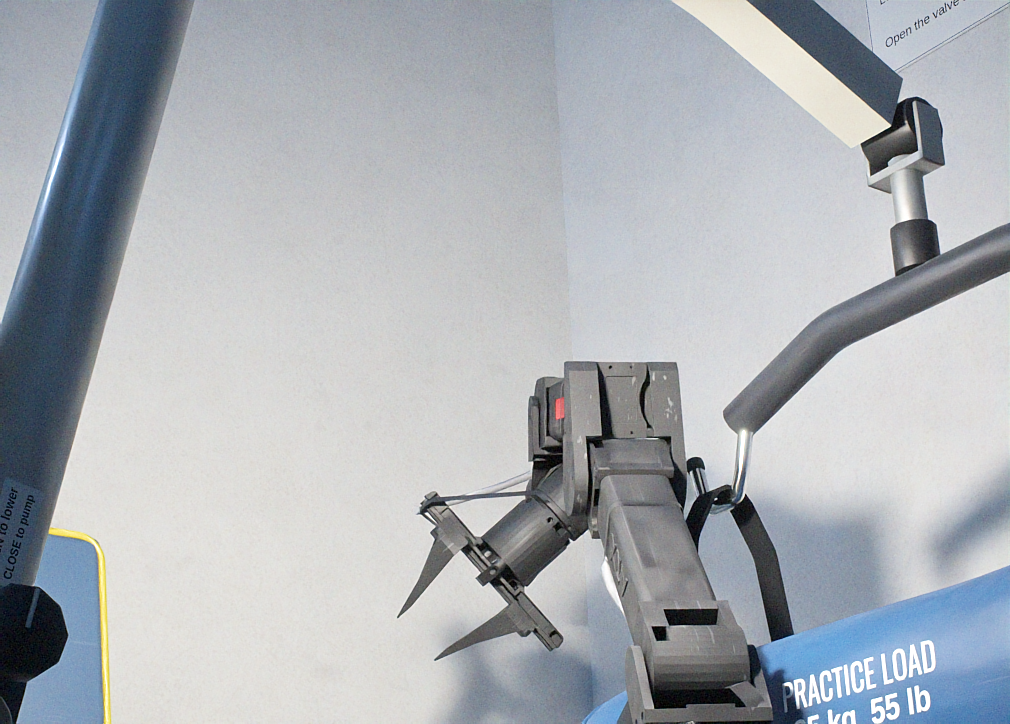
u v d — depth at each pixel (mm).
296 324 2194
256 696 2017
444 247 2358
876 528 1974
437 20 2470
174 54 1094
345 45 2366
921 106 1474
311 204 2260
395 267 2303
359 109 2347
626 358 2341
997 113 1949
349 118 2334
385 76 2388
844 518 2012
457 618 2197
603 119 2465
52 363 981
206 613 2013
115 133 1046
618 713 1487
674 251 2307
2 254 2005
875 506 1981
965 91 1988
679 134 2339
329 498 2146
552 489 1761
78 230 1016
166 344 2086
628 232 2382
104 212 1027
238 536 2064
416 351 2282
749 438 1565
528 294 2414
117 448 2012
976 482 1883
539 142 2508
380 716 2097
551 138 2523
